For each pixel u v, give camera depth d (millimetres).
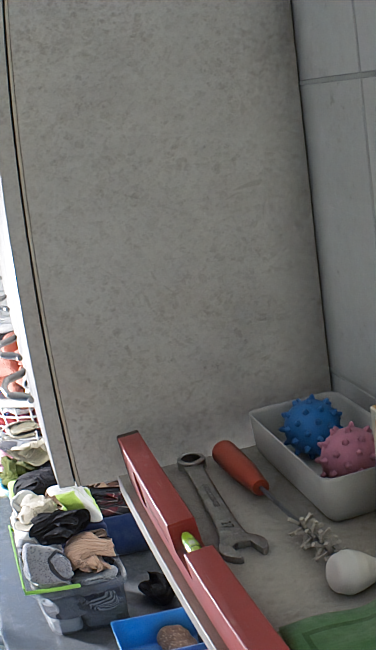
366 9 707
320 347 897
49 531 1572
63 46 758
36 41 747
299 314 883
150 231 811
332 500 653
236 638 432
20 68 743
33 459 2074
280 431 789
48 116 759
